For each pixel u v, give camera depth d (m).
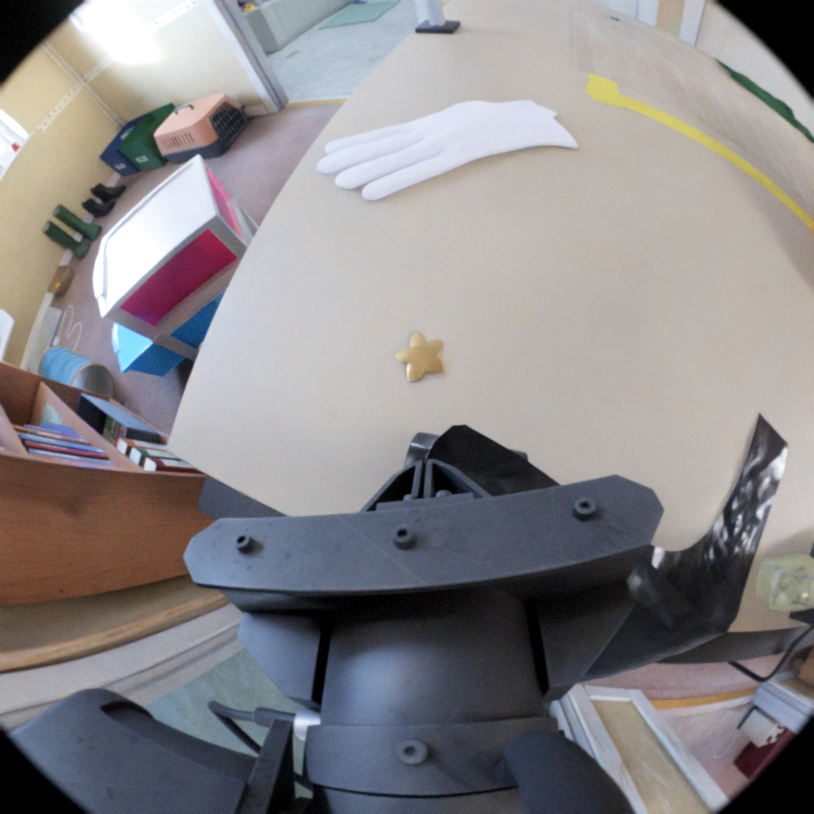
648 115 0.259
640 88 0.269
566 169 0.258
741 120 0.236
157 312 0.858
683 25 0.271
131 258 0.720
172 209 0.724
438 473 0.145
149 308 0.823
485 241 0.256
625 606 0.075
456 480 0.133
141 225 0.743
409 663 0.063
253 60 1.044
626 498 0.068
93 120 1.136
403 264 0.263
